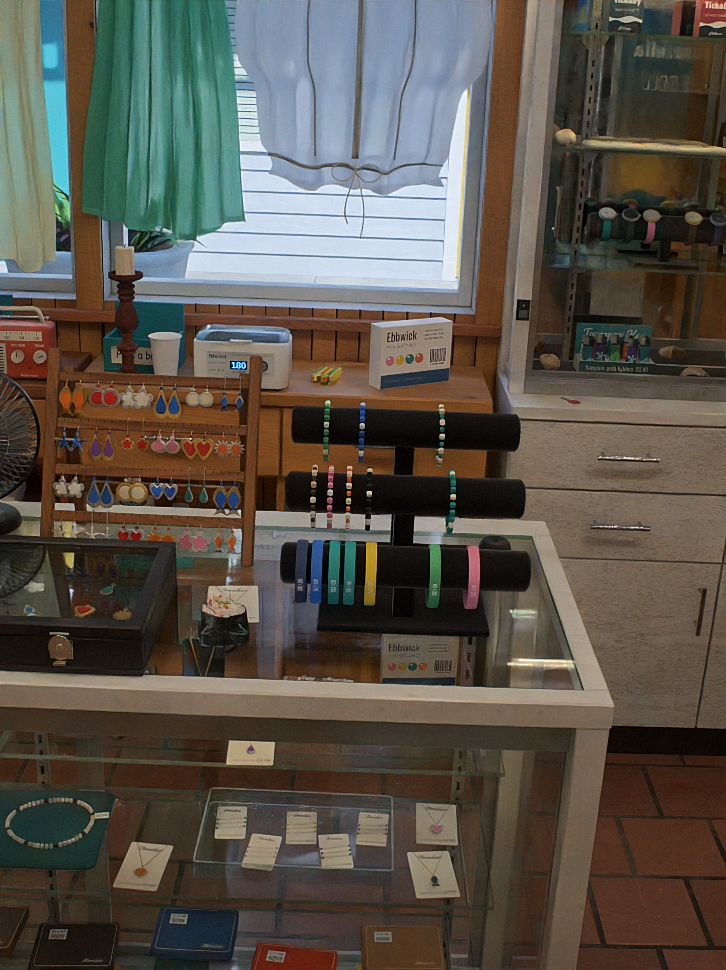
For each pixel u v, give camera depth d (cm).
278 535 140.7
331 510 125.3
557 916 118.5
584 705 109.6
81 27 244.1
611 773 267.6
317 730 113.4
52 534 135.5
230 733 113.6
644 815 253.0
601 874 233.7
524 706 109.6
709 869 235.8
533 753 274.4
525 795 258.4
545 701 109.7
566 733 113.5
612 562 253.3
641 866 236.2
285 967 155.2
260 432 246.7
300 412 132.1
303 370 260.8
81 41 245.1
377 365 247.1
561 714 109.9
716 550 252.2
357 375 258.6
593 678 114.2
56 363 135.0
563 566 253.6
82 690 109.2
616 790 261.3
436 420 132.1
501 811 164.8
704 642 260.0
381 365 246.1
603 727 110.4
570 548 252.1
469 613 125.0
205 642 117.2
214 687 109.7
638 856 239.2
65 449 248.9
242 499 143.7
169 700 109.5
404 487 126.2
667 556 252.7
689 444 243.9
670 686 263.8
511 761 162.0
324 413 132.1
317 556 119.9
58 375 135.2
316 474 126.3
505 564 120.6
